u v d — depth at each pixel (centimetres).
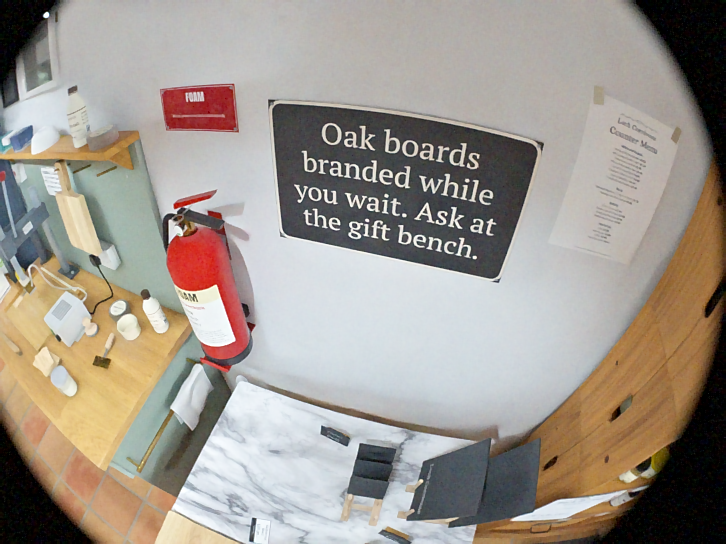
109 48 56.1
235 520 71.2
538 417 93.3
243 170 68.4
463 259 65.0
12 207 111.0
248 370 125.0
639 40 28.6
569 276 59.8
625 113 37.5
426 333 82.0
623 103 36.7
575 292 61.5
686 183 37.7
